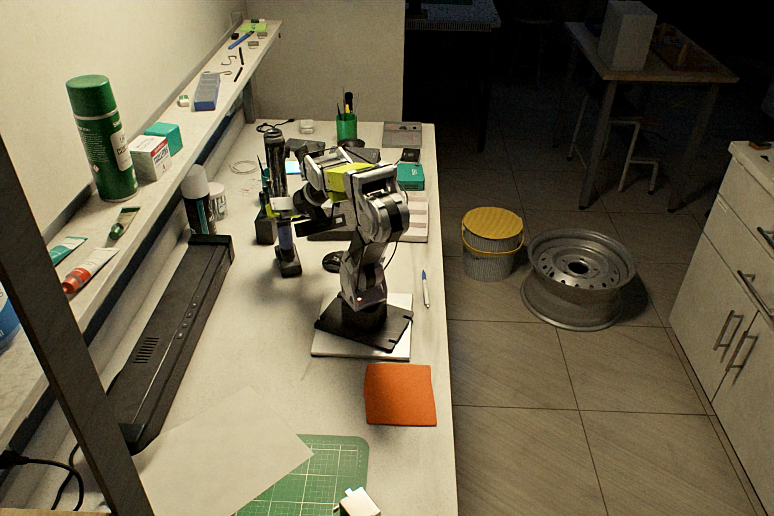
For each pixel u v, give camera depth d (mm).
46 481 966
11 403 656
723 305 1965
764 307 1674
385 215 993
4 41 901
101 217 966
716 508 1802
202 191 1455
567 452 1957
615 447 1975
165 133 1113
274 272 1422
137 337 1238
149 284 1359
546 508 1795
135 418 995
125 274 1321
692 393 2168
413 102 4415
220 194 1565
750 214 1829
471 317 2490
